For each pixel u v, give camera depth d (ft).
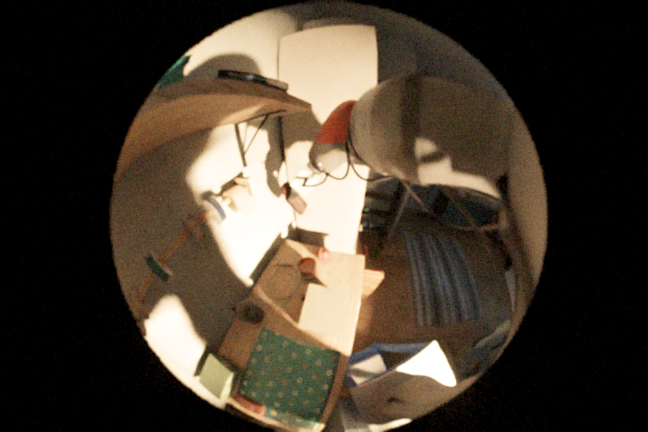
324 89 1.112
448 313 2.869
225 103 0.317
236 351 0.791
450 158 0.237
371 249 5.702
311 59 0.841
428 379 0.398
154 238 0.380
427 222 7.259
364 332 3.009
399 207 5.092
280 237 2.257
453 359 1.251
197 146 0.618
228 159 0.969
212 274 0.937
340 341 1.054
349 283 1.650
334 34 0.519
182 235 0.529
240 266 1.346
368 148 0.424
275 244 2.120
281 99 0.520
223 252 1.087
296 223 2.850
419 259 5.057
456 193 5.294
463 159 0.216
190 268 0.697
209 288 0.880
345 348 0.987
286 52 0.761
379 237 6.159
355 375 1.594
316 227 2.651
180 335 0.362
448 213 6.082
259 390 0.453
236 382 0.439
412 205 8.932
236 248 1.272
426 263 4.840
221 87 0.204
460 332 2.083
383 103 0.263
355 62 0.800
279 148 1.718
